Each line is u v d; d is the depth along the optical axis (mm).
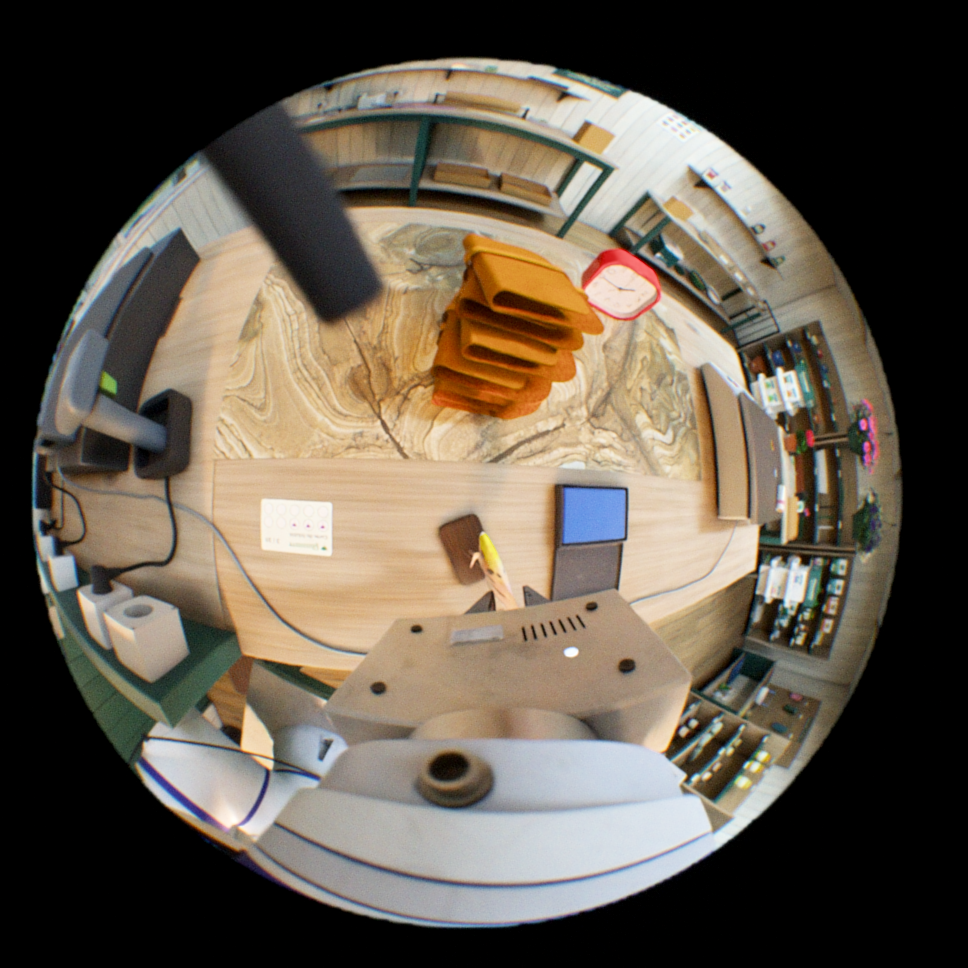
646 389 352
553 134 485
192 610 201
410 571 269
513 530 294
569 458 312
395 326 271
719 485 378
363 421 262
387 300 269
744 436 316
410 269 275
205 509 216
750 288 1101
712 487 394
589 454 319
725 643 1865
